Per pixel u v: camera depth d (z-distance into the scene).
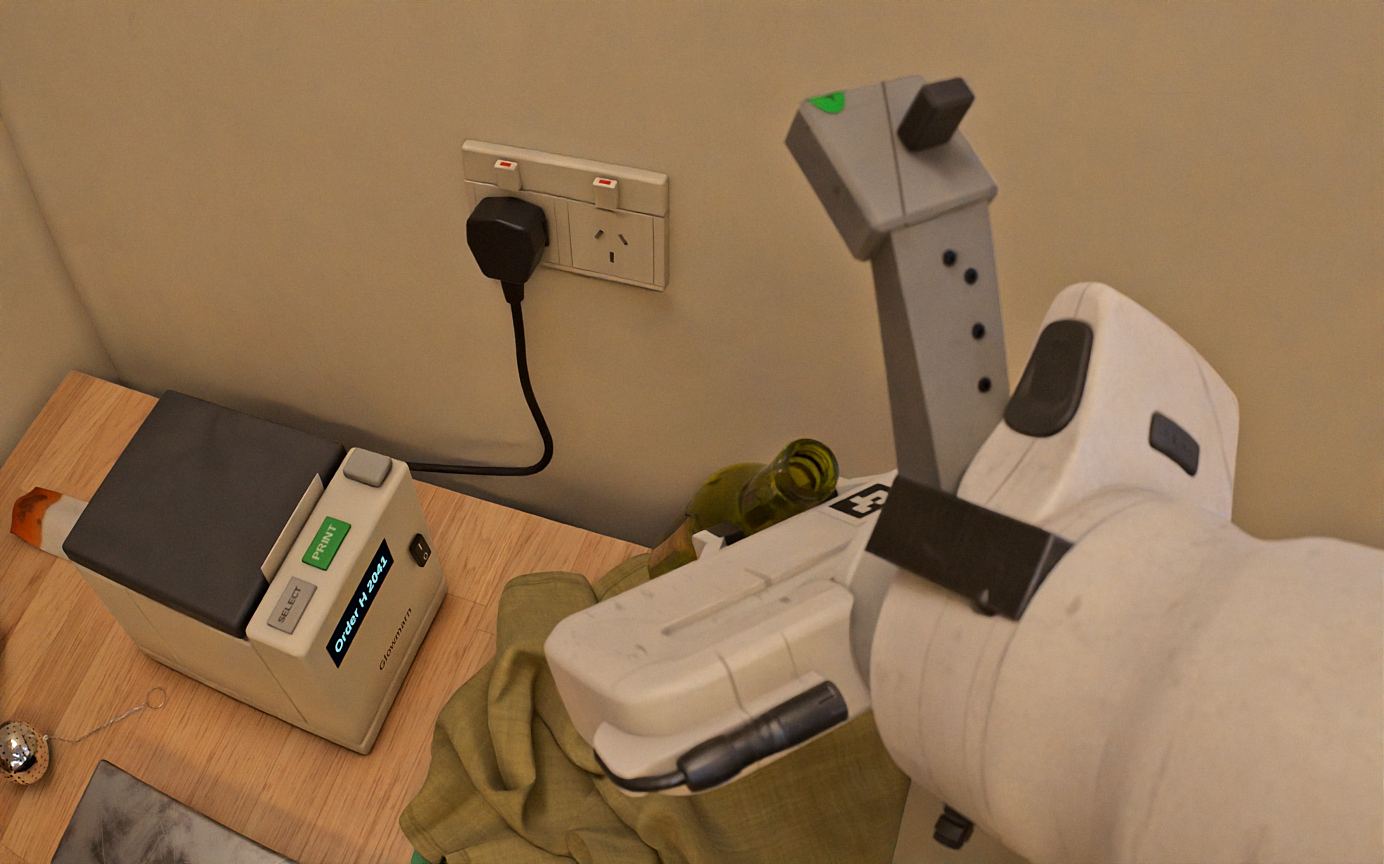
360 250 0.634
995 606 0.202
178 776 0.566
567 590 0.639
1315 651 0.138
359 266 0.646
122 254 0.721
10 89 0.608
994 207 0.472
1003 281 0.503
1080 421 0.220
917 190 0.219
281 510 0.534
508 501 0.805
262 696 0.566
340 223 0.620
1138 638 0.174
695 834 0.525
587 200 0.536
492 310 0.640
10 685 0.592
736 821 0.566
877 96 0.226
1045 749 0.184
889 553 0.230
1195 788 0.145
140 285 0.745
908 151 0.222
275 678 0.530
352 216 0.612
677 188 0.524
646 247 0.549
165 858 0.474
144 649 0.603
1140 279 0.473
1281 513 0.555
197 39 0.531
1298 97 0.369
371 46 0.506
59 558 0.661
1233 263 0.445
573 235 0.558
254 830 0.550
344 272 0.655
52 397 0.758
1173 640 0.165
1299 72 0.360
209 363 0.798
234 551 0.516
